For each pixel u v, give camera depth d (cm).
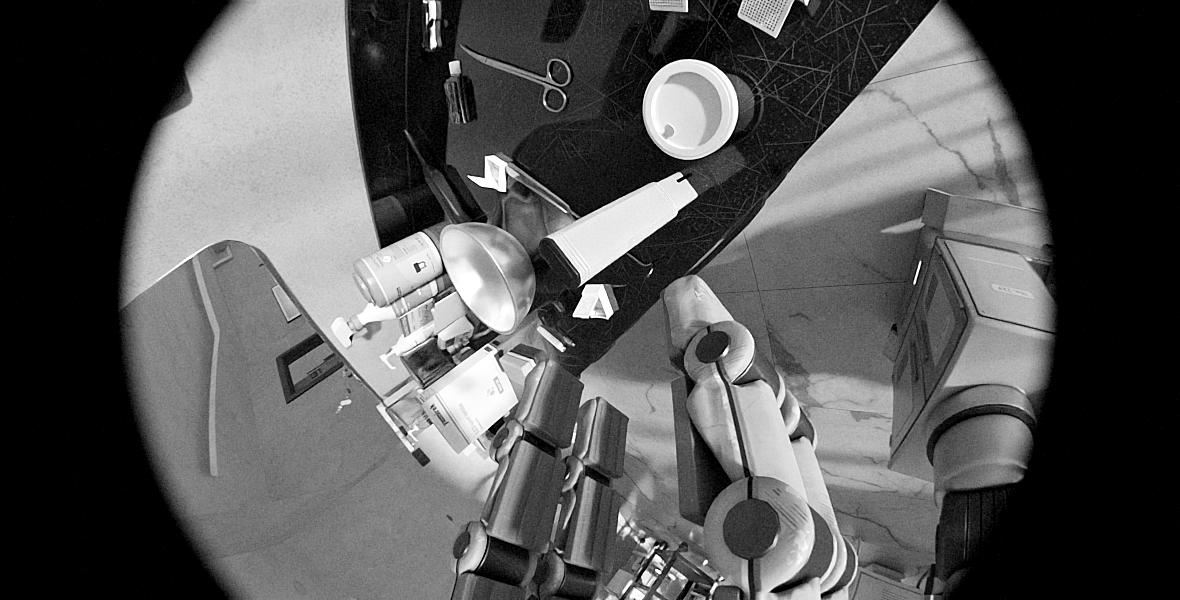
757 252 108.2
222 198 30.7
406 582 208.8
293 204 41.9
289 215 42.5
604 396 237.3
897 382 60.9
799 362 118.1
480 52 29.2
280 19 21.8
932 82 49.1
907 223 70.8
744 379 5.6
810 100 15.5
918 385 46.8
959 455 28.6
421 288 73.0
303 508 142.4
